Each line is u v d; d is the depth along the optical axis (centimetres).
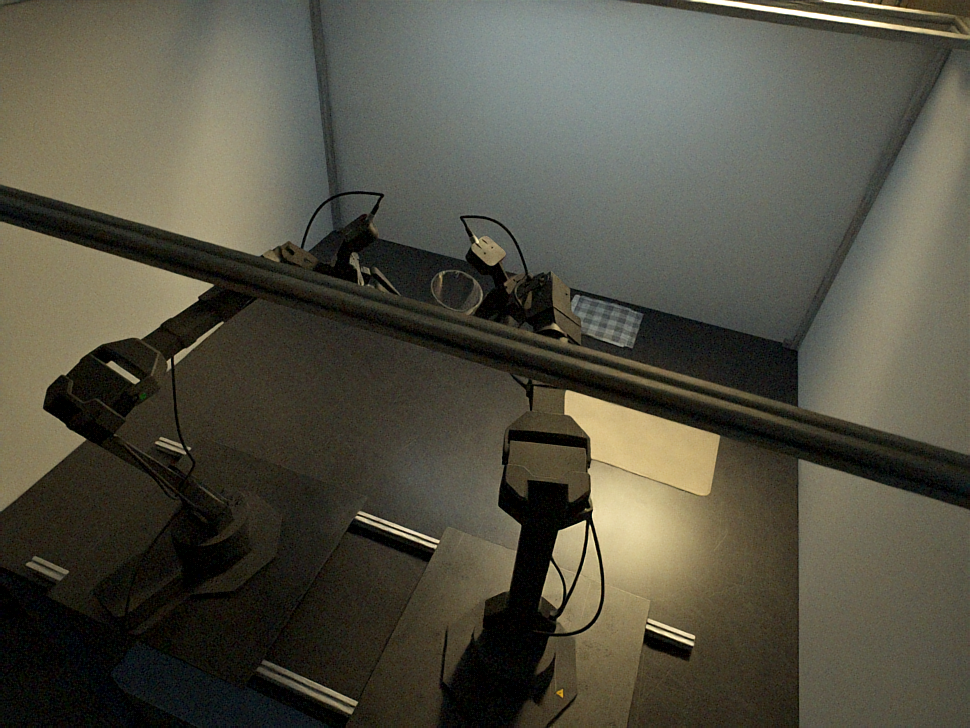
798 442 33.5
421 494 124.8
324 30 162.3
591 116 151.3
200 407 138.8
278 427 135.8
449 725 91.2
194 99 131.7
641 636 103.0
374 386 147.1
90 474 123.6
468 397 146.3
